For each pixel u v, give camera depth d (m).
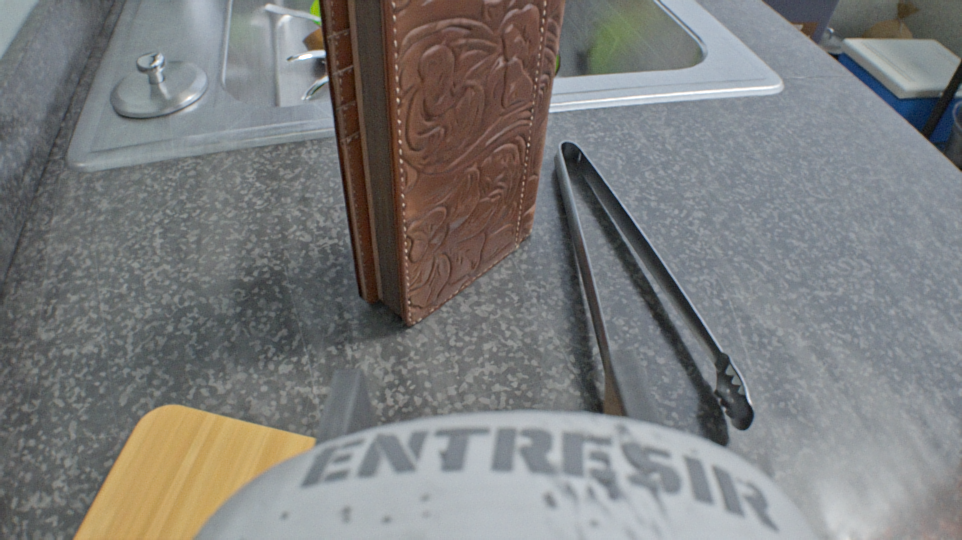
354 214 0.241
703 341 0.272
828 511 0.226
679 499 0.050
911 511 0.226
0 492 0.214
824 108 0.433
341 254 0.309
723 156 0.382
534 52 0.232
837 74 0.473
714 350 0.266
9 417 0.236
